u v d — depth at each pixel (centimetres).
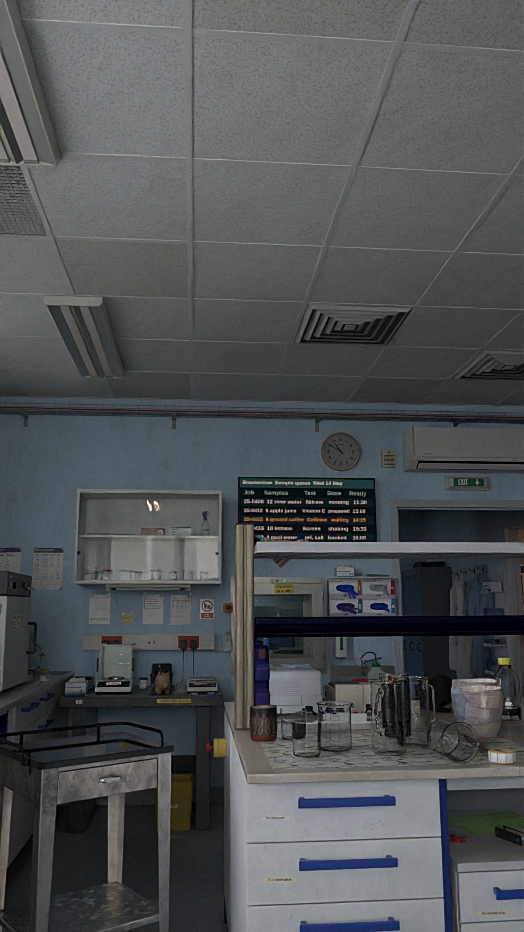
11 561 524.5
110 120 239.5
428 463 545.2
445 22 199.2
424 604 825.3
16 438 541.9
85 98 228.9
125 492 507.5
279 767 195.0
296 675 293.6
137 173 268.8
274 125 242.5
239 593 266.8
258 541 274.6
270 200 287.2
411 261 338.0
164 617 526.4
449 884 193.1
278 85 223.8
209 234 313.1
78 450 544.2
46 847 229.2
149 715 512.7
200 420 556.7
